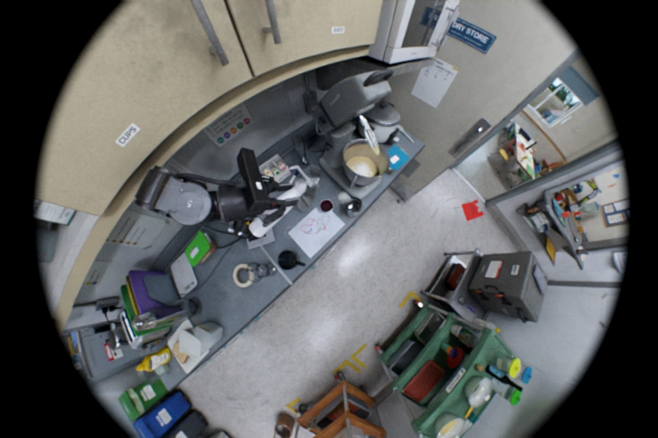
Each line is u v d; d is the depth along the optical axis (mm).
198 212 143
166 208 116
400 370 931
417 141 856
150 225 392
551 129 1440
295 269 602
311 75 522
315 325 1261
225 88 162
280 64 191
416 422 349
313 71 510
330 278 1418
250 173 197
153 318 281
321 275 1427
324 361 1131
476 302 869
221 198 200
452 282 1185
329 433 513
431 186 1781
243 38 120
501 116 435
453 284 1178
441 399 382
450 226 1602
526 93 276
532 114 1671
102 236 113
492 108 448
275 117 583
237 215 228
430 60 399
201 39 87
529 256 545
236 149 552
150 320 266
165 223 456
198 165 452
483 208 1697
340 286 1394
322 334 1231
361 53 290
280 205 294
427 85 635
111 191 102
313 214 680
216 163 517
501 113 426
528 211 1087
